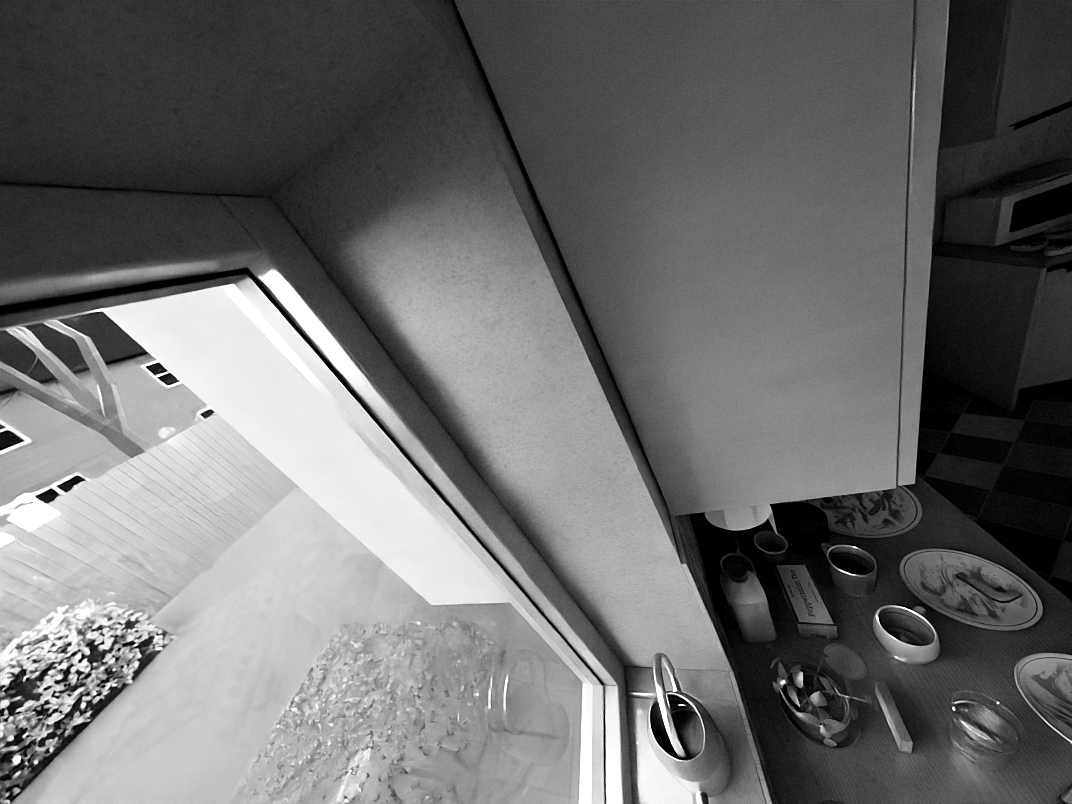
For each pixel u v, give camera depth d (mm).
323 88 202
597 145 297
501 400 368
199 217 233
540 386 348
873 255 303
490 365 346
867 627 702
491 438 404
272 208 288
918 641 650
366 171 266
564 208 329
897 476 427
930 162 264
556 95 284
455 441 419
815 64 247
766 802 482
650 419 447
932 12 225
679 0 242
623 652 663
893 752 561
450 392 376
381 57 201
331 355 317
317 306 297
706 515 596
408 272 306
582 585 552
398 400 351
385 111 241
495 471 436
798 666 590
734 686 599
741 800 492
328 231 299
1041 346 1597
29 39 116
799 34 240
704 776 469
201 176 224
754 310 348
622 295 365
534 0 256
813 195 288
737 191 296
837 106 256
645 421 451
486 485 449
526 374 343
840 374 367
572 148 302
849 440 409
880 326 334
